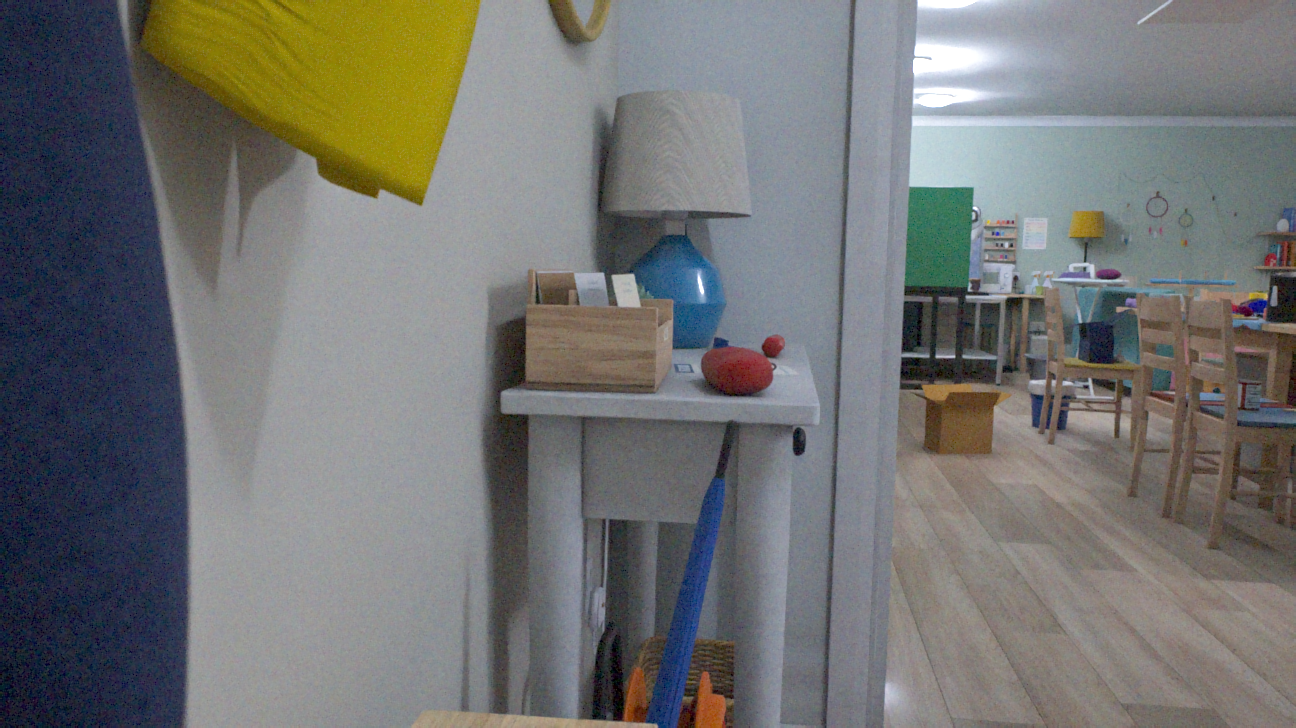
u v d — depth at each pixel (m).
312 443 0.620
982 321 9.766
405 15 0.474
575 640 0.998
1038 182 9.561
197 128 0.488
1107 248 9.541
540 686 1.009
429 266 0.813
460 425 0.906
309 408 0.614
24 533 0.160
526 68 1.090
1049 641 2.485
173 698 0.180
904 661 2.338
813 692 1.736
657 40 1.654
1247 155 9.290
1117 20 5.860
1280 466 3.715
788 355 1.428
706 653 1.619
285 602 0.592
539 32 1.141
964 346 9.475
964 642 2.466
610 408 0.942
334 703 0.664
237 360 0.531
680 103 1.426
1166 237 9.460
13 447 0.159
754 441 0.951
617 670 1.239
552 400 0.949
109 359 0.173
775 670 0.974
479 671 0.992
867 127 1.608
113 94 0.183
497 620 1.050
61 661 0.163
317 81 0.458
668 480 0.983
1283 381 3.902
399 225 0.747
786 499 0.953
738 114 1.486
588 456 0.991
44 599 0.162
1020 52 6.755
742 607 0.971
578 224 1.392
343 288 0.656
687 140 1.426
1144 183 9.435
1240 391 3.533
